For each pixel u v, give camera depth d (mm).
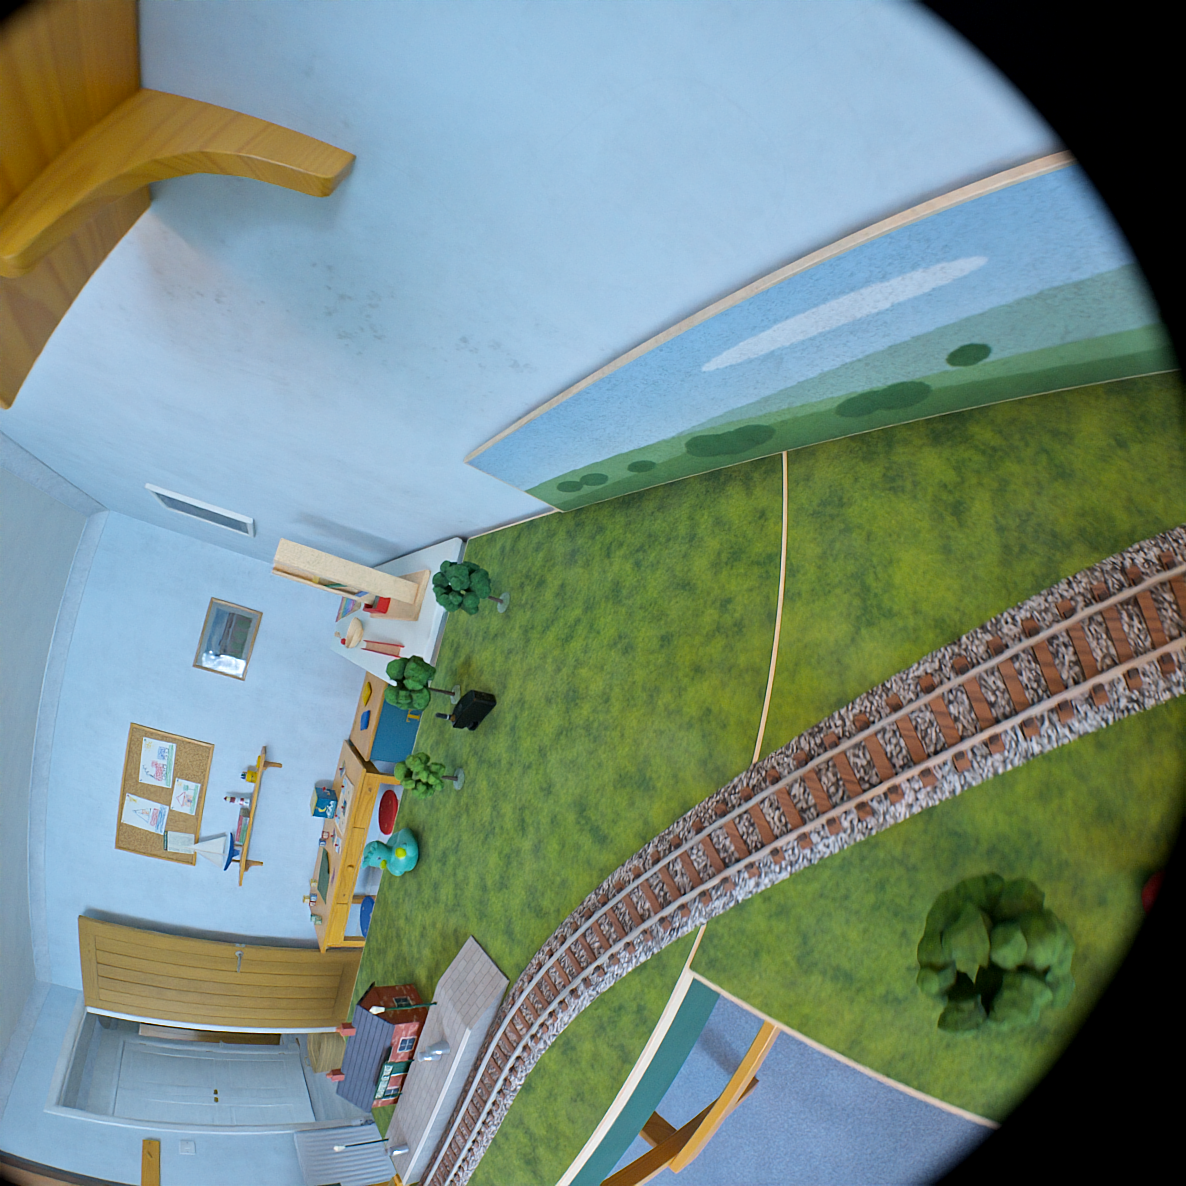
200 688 2139
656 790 329
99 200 116
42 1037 988
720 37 71
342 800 2165
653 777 337
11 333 138
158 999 1646
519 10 82
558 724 466
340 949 2277
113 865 1778
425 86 127
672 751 330
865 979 134
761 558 306
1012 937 52
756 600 302
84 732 1789
